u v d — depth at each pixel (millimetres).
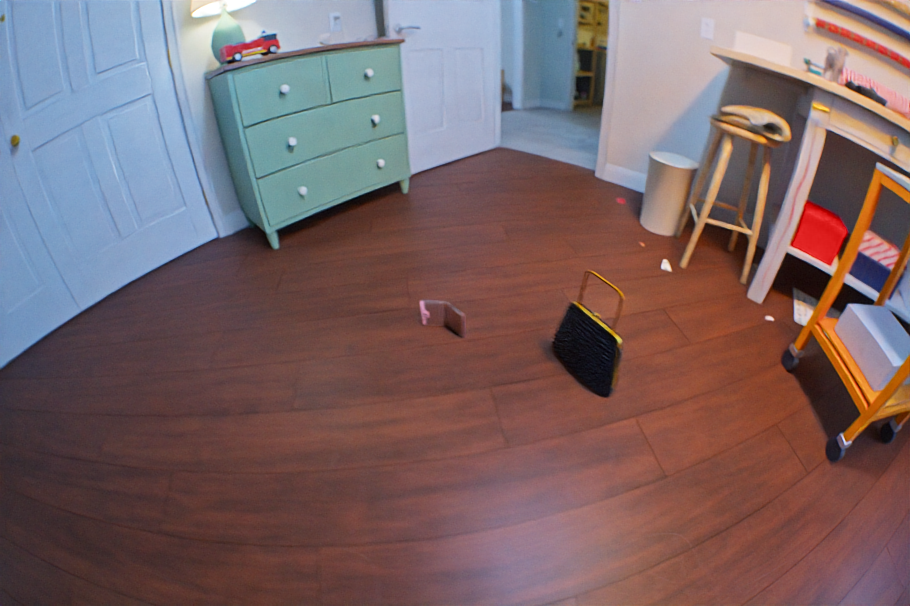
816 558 409
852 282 836
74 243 1128
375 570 577
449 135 2338
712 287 1243
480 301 1232
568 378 953
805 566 408
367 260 1468
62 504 533
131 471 682
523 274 1349
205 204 1610
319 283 1353
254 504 672
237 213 1758
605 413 853
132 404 864
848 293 1154
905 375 377
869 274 787
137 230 1376
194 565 528
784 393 807
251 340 1108
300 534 628
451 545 621
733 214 1642
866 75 720
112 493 615
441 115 2218
